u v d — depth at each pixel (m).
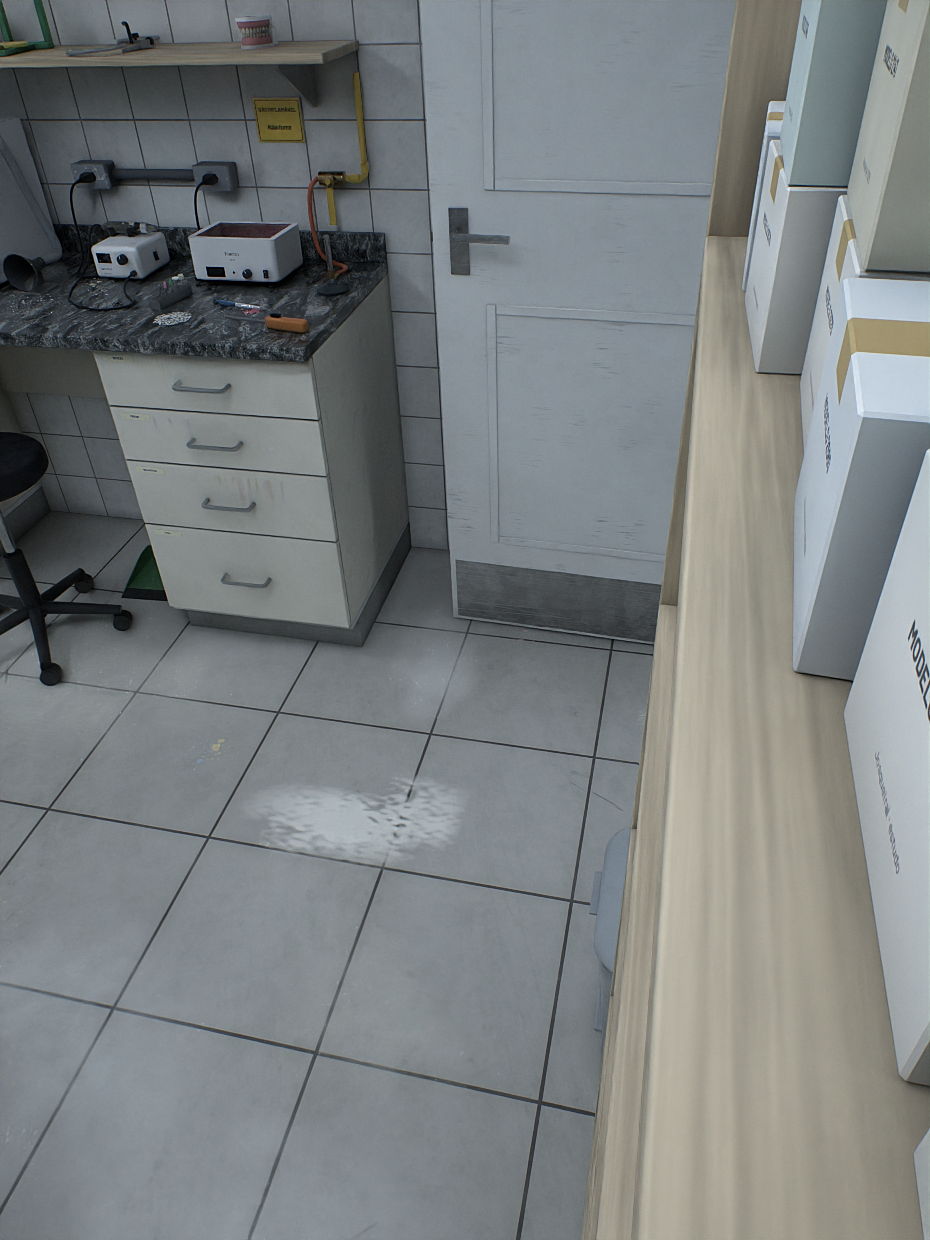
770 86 0.523
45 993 1.688
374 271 2.233
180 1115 1.506
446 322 2.009
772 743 0.227
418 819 1.982
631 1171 0.422
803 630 0.239
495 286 1.930
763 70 0.519
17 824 2.012
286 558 2.234
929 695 0.168
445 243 1.902
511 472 2.201
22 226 2.267
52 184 2.376
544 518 2.257
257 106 2.136
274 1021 1.629
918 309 0.248
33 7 2.118
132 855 1.933
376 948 1.737
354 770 2.103
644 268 1.828
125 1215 1.391
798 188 0.358
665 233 1.777
